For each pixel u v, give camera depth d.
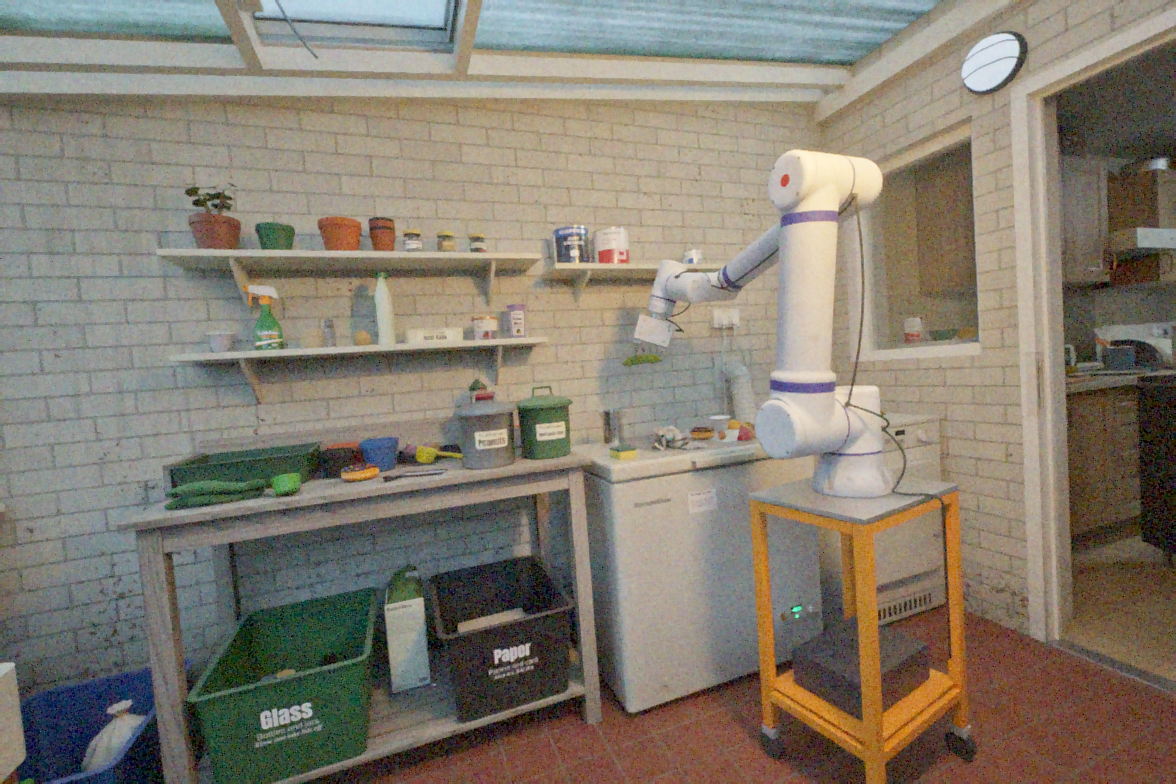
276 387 1.779
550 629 1.567
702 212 2.383
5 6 1.302
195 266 1.648
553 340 2.134
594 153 2.187
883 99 2.292
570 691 1.612
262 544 1.771
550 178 2.119
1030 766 1.342
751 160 2.477
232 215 1.725
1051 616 1.887
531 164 2.089
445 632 1.913
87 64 1.432
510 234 2.063
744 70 2.215
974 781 1.309
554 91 2.073
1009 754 1.386
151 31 1.469
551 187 2.121
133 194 1.629
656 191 2.295
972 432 2.056
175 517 1.207
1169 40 1.498
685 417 2.367
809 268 1.189
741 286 1.682
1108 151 3.436
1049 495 1.872
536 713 1.701
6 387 1.529
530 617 1.528
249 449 1.705
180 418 1.682
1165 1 1.457
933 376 2.186
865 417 1.296
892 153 2.288
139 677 1.617
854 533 1.155
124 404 1.629
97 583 1.612
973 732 1.474
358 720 1.387
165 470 1.410
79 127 1.580
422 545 1.960
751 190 2.479
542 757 1.503
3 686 1.010
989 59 1.807
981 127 1.930
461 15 1.553
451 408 1.991
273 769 1.321
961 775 1.330
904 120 2.209
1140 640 1.850
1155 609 2.047
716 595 1.723
